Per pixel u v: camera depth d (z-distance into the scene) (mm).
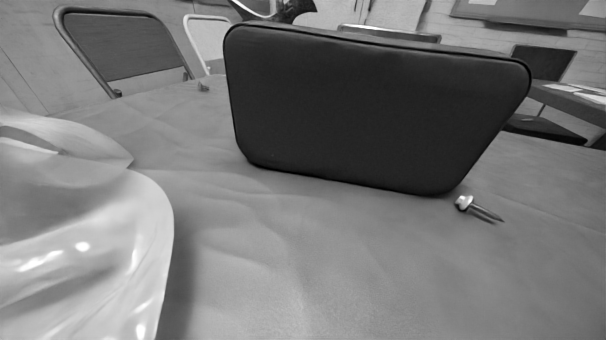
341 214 181
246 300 120
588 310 135
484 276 147
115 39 735
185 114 315
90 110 293
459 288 138
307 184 209
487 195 225
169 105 336
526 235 183
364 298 127
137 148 231
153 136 254
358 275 138
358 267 143
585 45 1683
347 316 118
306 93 164
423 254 156
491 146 331
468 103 150
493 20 1693
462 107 152
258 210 175
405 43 147
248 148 208
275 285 128
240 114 186
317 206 186
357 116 169
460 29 1827
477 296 135
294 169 215
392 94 154
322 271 138
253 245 148
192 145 247
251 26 146
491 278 146
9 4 651
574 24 1620
